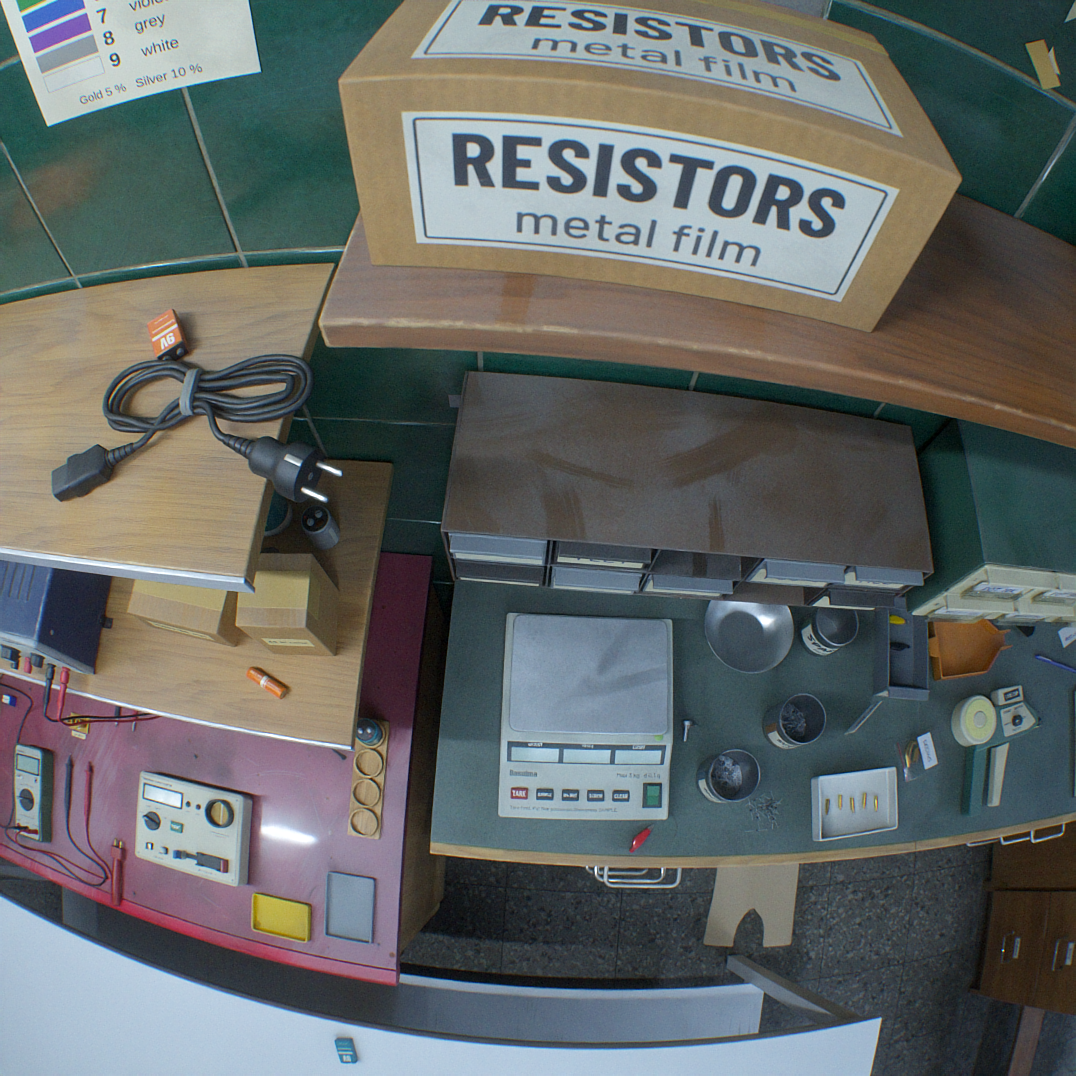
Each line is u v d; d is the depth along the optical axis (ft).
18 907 2.615
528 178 0.795
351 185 1.403
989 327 1.030
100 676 2.300
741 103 0.649
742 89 0.664
